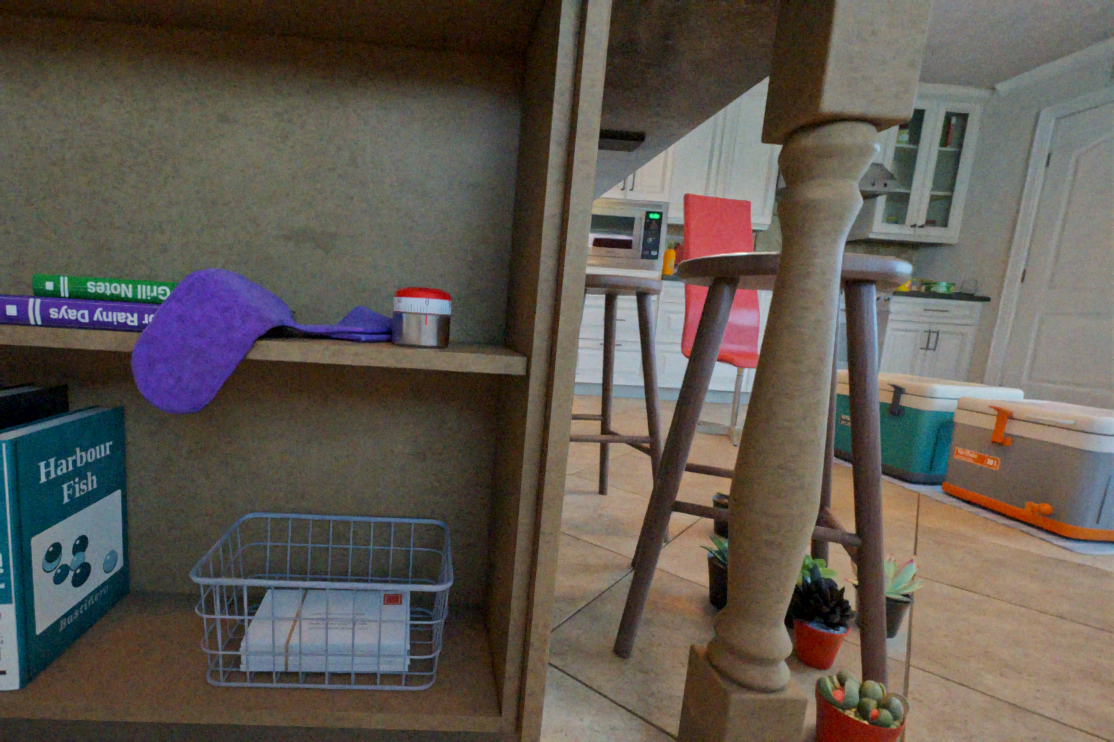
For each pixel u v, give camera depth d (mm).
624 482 1749
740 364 2352
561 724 680
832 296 475
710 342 784
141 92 624
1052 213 3368
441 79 633
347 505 707
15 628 519
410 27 585
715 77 692
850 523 1496
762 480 500
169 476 693
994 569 1245
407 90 633
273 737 589
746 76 684
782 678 521
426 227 657
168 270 654
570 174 446
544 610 495
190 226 648
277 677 564
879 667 692
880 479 702
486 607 702
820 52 438
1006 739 704
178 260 653
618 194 3554
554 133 453
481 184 652
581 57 431
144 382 478
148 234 647
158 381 477
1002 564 1277
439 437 697
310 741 591
